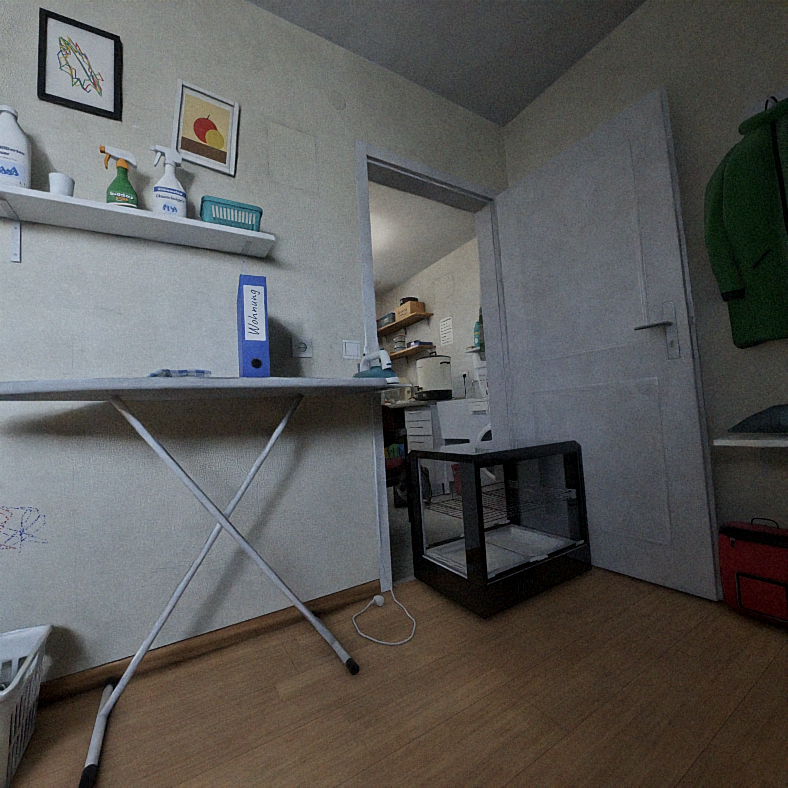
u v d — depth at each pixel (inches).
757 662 39.58
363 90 69.10
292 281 58.96
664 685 37.46
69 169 45.25
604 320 64.21
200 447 50.33
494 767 30.02
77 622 42.19
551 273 72.52
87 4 47.46
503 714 35.36
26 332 42.02
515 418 80.47
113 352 46.16
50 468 42.15
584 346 67.30
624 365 61.62
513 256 80.01
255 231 50.33
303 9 60.54
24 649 37.94
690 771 28.37
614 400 63.09
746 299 49.28
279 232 58.51
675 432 55.69
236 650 48.24
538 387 75.53
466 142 82.34
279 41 61.12
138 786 29.98
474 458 53.21
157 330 48.83
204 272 52.38
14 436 40.79
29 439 41.42
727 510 54.73
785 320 46.94
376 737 33.67
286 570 54.81
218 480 51.13
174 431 48.90
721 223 50.44
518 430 79.87
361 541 61.39
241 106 56.98
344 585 59.24
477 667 42.26
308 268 60.54
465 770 29.93
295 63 62.31
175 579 47.54
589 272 66.21
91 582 43.17
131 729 35.98
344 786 29.20
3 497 39.91
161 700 39.79
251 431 53.91
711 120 55.06
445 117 79.62
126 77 49.19
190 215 52.02
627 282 60.93
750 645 42.42
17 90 43.16
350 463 61.53
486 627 50.09
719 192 50.30
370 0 59.84
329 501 59.12
